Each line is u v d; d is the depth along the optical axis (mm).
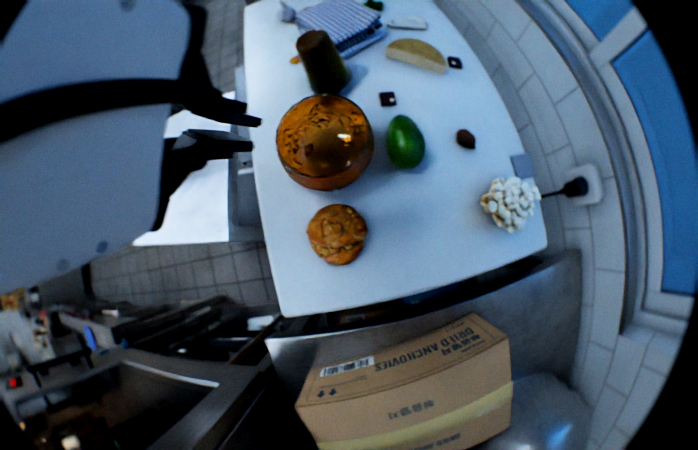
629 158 132
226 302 1261
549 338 287
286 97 417
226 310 1156
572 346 264
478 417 204
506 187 283
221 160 511
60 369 182
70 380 168
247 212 1069
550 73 249
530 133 401
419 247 358
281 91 421
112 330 489
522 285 316
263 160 413
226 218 496
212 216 503
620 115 127
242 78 461
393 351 330
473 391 213
